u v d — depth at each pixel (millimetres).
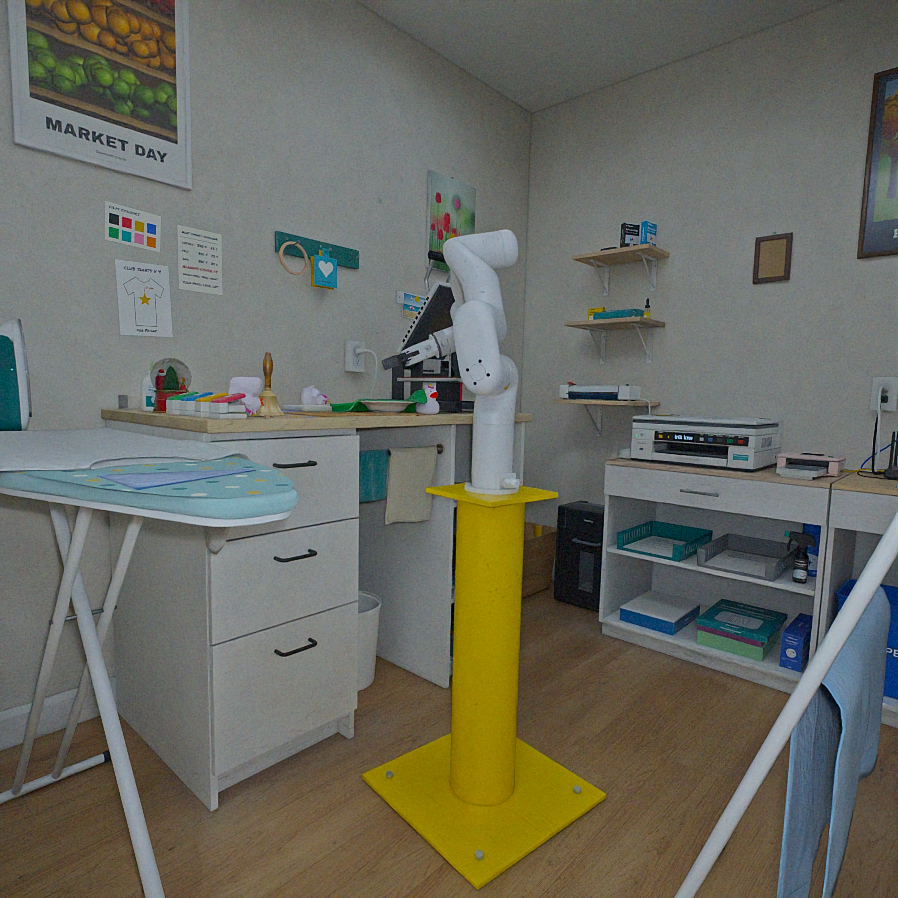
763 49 2288
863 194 2090
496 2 2162
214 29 1807
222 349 1917
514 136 2925
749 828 1336
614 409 2804
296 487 1418
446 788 1427
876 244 2082
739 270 2396
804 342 2257
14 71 1446
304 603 1465
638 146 2645
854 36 2093
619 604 2478
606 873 1201
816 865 1234
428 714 1776
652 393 2674
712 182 2444
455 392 2128
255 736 1396
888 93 2030
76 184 1578
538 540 2801
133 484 647
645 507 2585
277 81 1974
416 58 2412
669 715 1802
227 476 732
